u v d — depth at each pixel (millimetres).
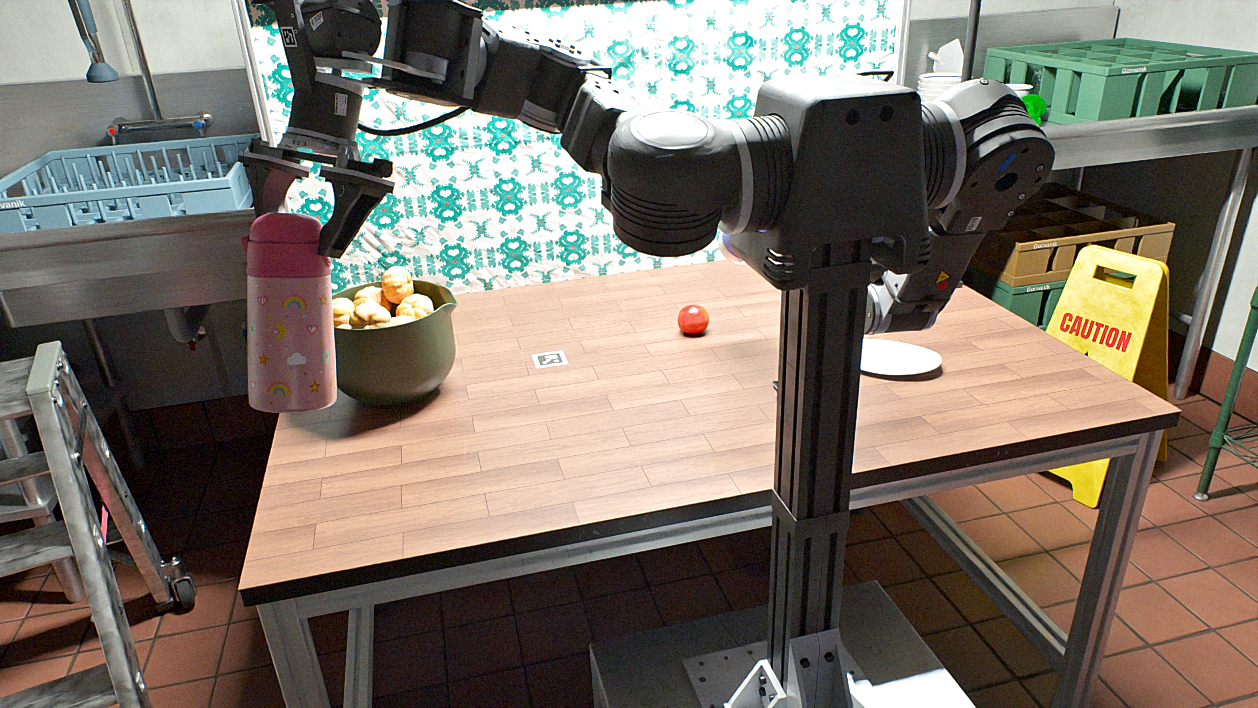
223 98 2225
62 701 1373
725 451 1167
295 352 726
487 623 1903
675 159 668
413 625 1907
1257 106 2192
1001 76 2541
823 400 833
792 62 1715
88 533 1357
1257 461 2343
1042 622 1546
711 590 1968
